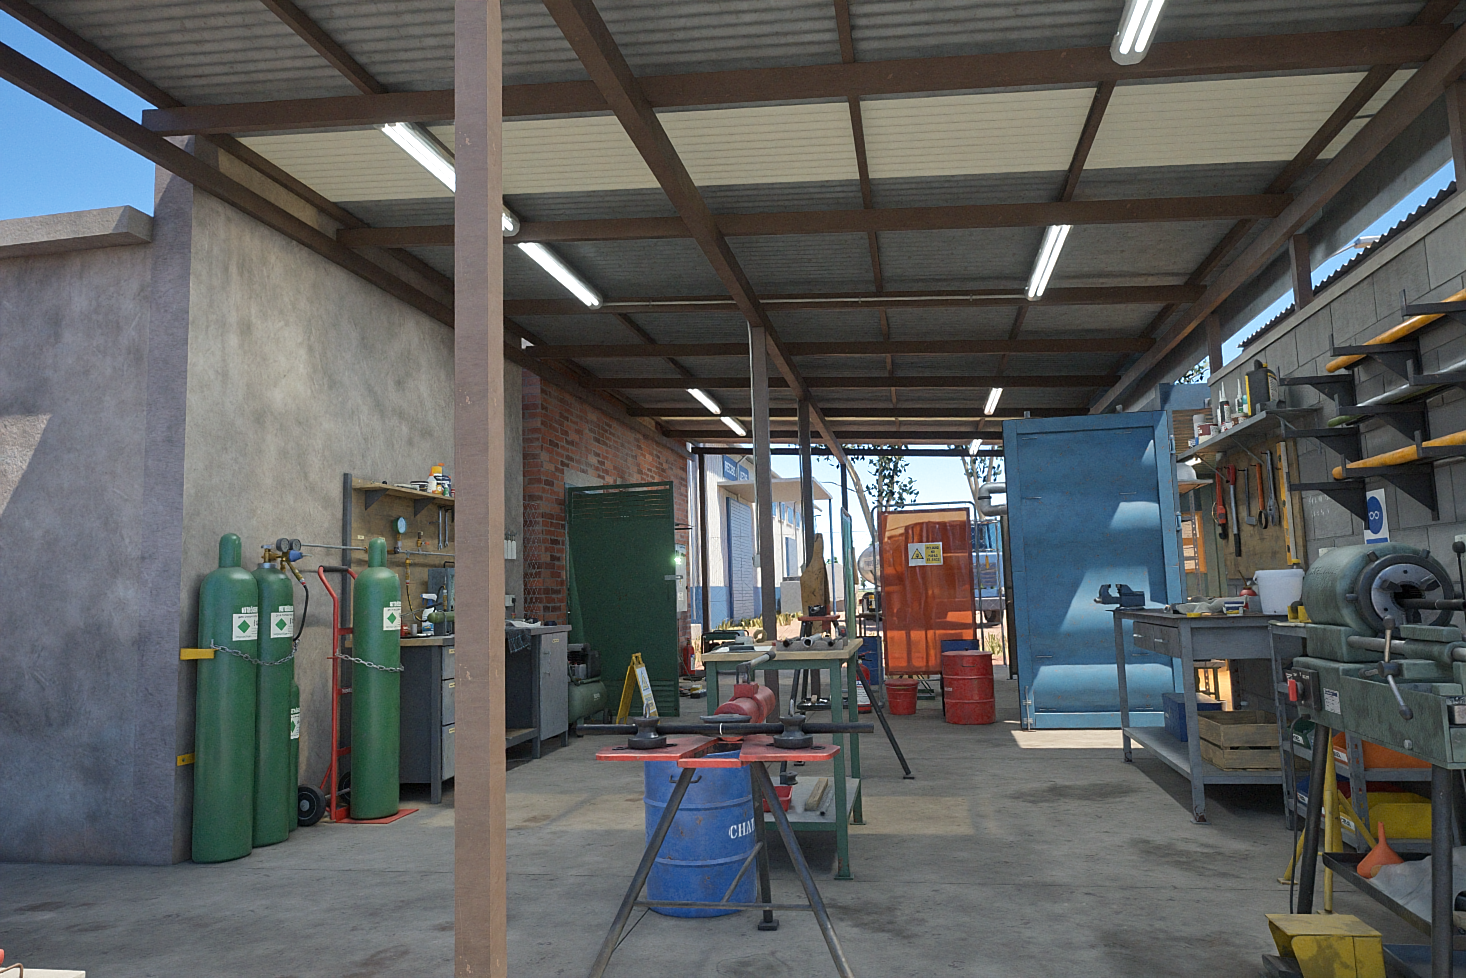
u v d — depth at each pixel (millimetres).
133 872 3954
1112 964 2678
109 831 4117
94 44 3729
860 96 3930
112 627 4217
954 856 3801
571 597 8742
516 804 5035
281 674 4436
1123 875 3485
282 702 4429
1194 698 4244
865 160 4358
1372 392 3829
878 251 5721
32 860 4171
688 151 4468
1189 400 7140
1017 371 8709
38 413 4403
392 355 5995
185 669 4180
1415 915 2276
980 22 3397
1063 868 3594
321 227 5330
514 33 3563
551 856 3993
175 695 4126
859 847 3979
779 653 3650
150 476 4261
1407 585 2653
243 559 4575
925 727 7335
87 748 4178
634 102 3486
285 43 3668
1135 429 7126
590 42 3061
